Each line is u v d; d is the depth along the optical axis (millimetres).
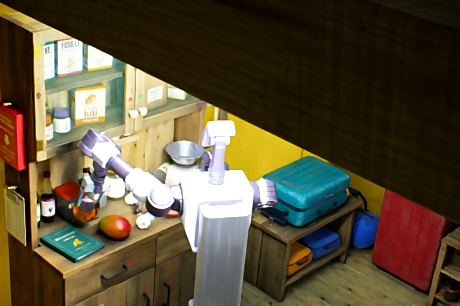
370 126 298
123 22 390
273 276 4481
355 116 301
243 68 338
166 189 2857
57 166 3456
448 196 281
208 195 2805
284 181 4427
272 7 317
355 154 307
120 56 400
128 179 2875
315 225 4438
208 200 2814
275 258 4428
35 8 446
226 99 351
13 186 3199
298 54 314
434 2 294
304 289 4648
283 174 4507
